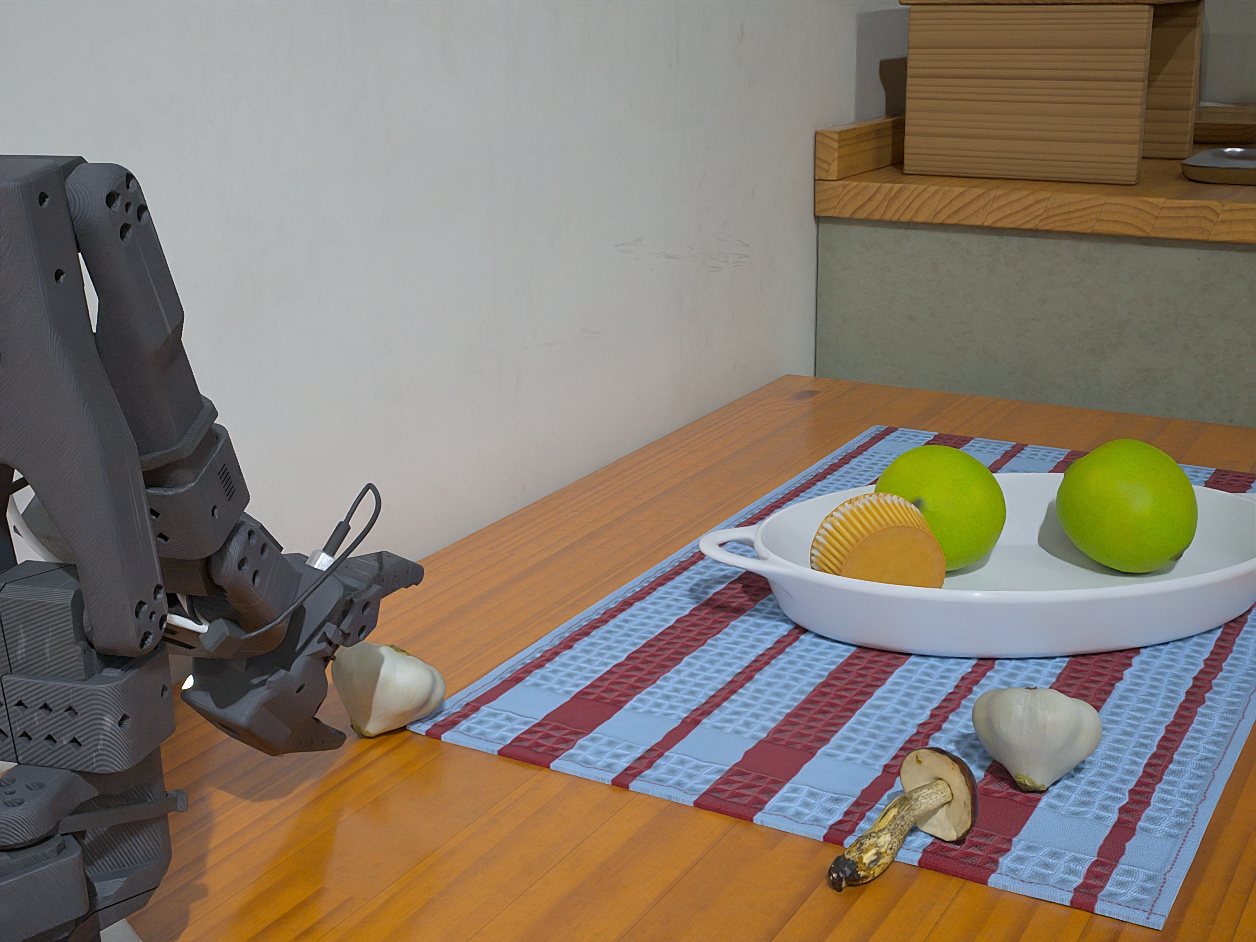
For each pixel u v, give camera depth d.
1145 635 0.749
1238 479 1.010
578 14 0.977
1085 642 0.742
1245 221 1.153
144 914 0.563
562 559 0.899
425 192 0.869
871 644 0.758
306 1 0.769
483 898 0.569
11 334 0.418
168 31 0.697
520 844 0.604
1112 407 1.247
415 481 0.897
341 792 0.645
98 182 0.431
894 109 1.449
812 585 0.754
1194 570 0.842
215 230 0.737
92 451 0.430
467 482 0.942
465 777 0.656
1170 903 0.554
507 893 0.572
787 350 1.315
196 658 0.592
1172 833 0.600
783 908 0.560
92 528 0.439
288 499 0.806
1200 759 0.654
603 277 1.045
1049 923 0.549
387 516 0.879
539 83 0.950
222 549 0.519
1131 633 0.745
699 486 1.023
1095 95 1.240
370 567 0.642
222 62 0.727
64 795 0.462
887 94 1.429
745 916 0.556
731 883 0.576
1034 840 0.597
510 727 0.693
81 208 0.430
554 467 1.024
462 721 0.700
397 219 0.852
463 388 0.925
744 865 0.588
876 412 1.189
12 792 0.457
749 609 0.815
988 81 1.278
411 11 0.838
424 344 0.887
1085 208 1.207
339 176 0.807
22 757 0.470
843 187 1.299
